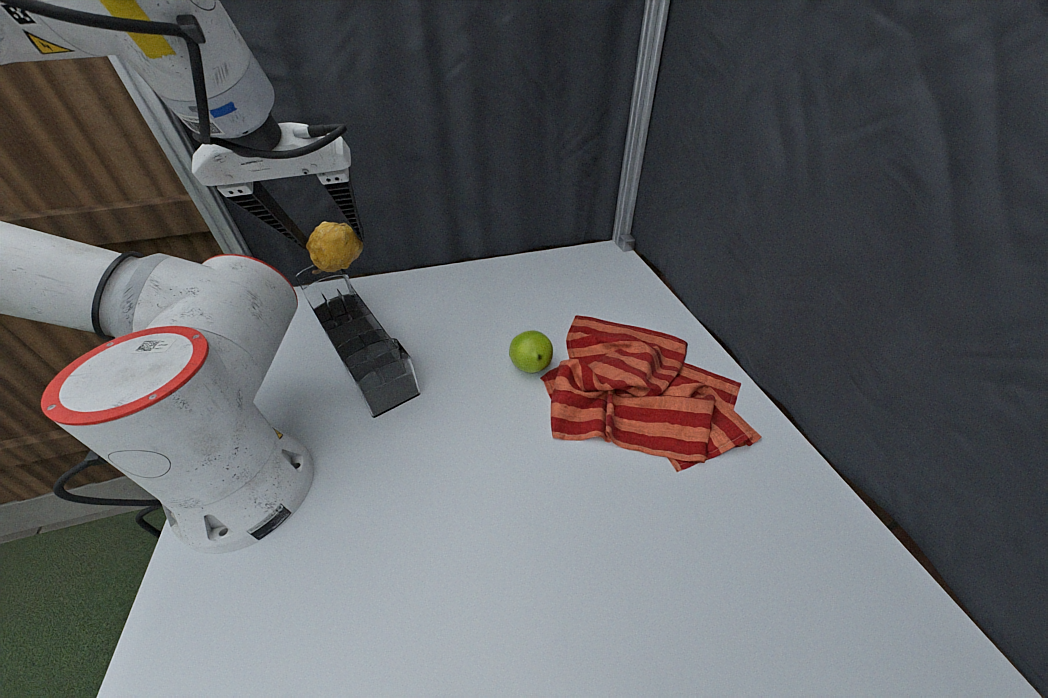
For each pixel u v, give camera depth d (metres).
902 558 0.431
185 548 0.445
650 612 0.397
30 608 1.208
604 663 0.368
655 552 0.438
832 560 0.430
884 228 0.410
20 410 1.098
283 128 0.392
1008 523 0.357
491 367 0.645
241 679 0.361
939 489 0.410
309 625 0.391
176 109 0.316
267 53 0.582
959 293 0.356
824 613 0.395
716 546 0.442
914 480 0.431
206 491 0.395
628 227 0.901
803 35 0.450
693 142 0.668
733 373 0.631
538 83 0.701
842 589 0.410
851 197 0.430
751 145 0.545
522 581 0.418
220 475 0.395
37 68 0.707
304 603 0.405
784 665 0.366
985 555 0.377
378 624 0.391
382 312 0.751
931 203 0.367
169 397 0.331
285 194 0.713
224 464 0.393
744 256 0.601
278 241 0.752
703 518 0.464
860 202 0.423
